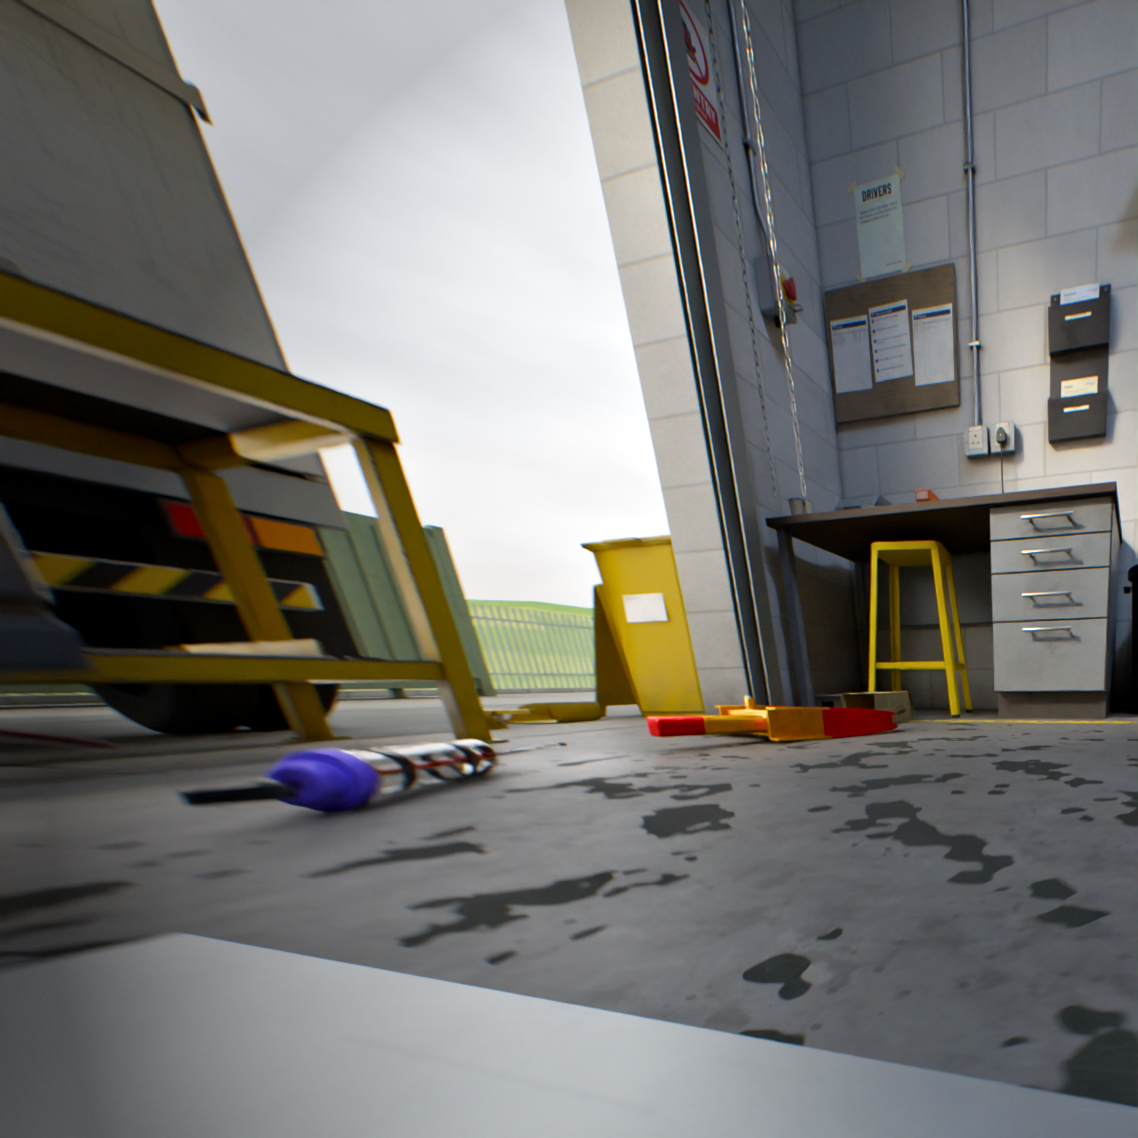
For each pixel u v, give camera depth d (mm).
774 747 1117
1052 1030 201
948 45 1801
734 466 1616
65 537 1449
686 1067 182
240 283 1432
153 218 1304
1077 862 387
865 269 2063
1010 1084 175
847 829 482
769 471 1896
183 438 1164
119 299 1267
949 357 2071
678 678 2021
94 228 1233
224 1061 182
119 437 1124
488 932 288
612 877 369
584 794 655
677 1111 161
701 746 1153
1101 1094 170
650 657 2018
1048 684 1785
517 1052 189
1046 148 1820
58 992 227
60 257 1197
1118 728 1447
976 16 1760
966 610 2326
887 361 2130
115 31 1244
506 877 372
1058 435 2043
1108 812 531
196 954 266
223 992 229
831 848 427
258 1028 202
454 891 347
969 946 266
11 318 708
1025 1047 192
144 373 925
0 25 1122
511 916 308
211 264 1387
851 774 773
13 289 708
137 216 1284
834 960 254
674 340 1546
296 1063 181
